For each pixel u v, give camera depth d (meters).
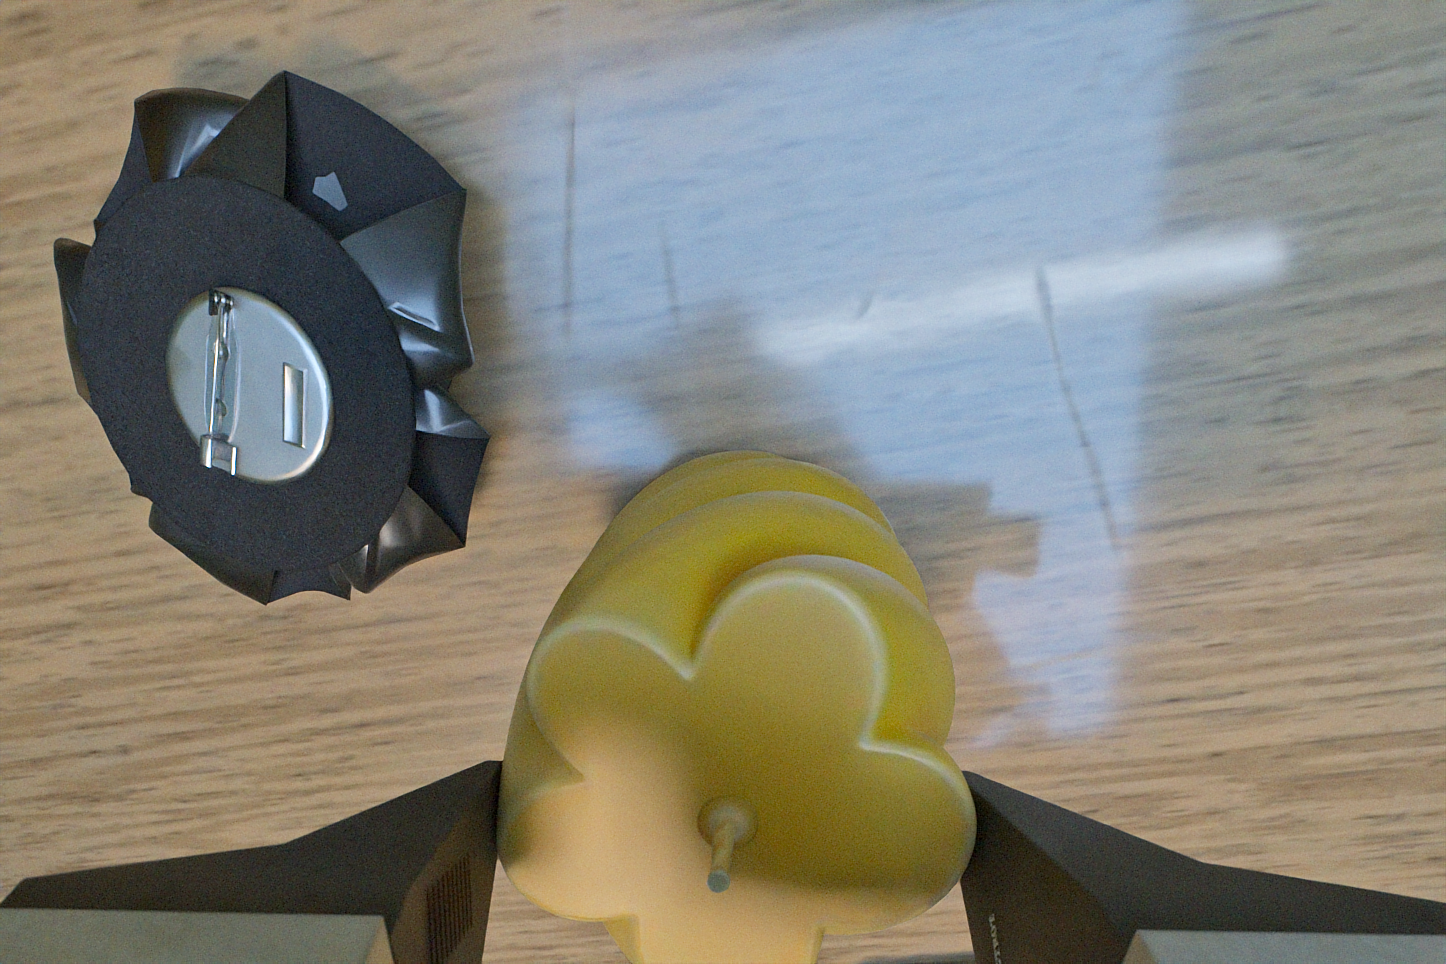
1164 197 0.163
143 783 0.246
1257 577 0.196
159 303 0.159
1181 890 0.096
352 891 0.091
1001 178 0.164
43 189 0.176
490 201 0.171
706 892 0.134
